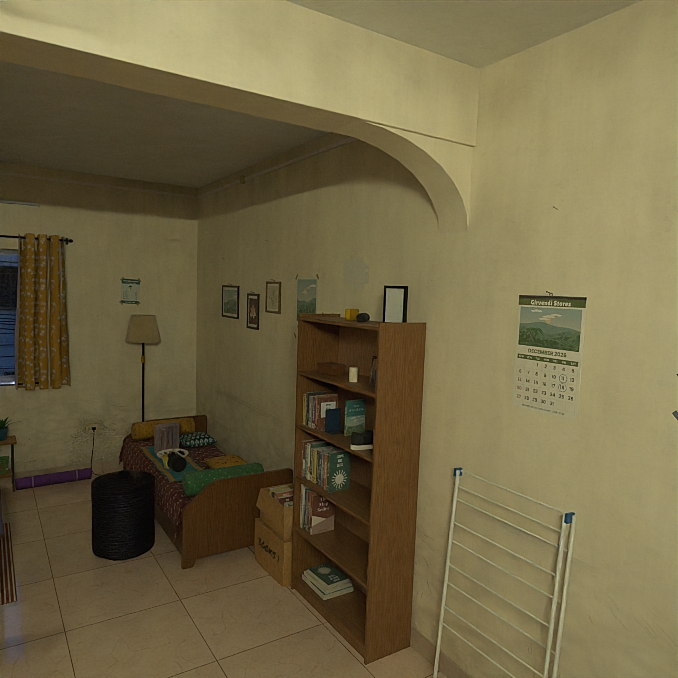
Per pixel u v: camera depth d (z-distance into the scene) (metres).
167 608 3.126
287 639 2.888
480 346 2.429
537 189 2.161
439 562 2.682
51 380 5.028
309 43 1.942
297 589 3.344
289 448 4.000
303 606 3.192
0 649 2.731
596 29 1.940
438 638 2.552
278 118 2.124
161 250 5.448
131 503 3.634
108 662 2.665
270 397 4.251
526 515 2.191
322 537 3.203
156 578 3.439
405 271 2.851
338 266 3.391
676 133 1.724
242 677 2.595
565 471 2.083
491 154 2.352
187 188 5.525
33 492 4.756
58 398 5.079
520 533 2.267
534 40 2.111
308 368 3.272
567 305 2.056
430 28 2.044
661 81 1.758
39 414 5.007
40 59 1.635
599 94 1.936
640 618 1.854
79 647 2.767
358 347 3.194
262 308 4.339
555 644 2.137
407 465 2.728
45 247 4.752
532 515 2.215
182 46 1.710
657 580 1.803
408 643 2.855
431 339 2.696
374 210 3.066
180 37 1.705
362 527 3.200
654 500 1.806
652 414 1.805
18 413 4.915
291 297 3.923
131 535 3.654
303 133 3.487
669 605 1.773
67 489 4.851
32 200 4.810
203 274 5.497
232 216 4.821
